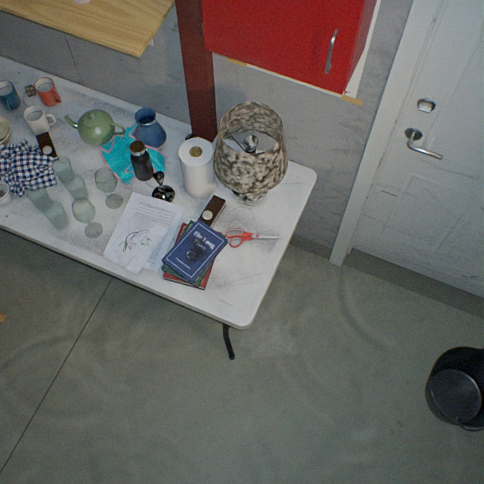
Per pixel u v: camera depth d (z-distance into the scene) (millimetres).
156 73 2242
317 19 1444
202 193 2257
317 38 1496
